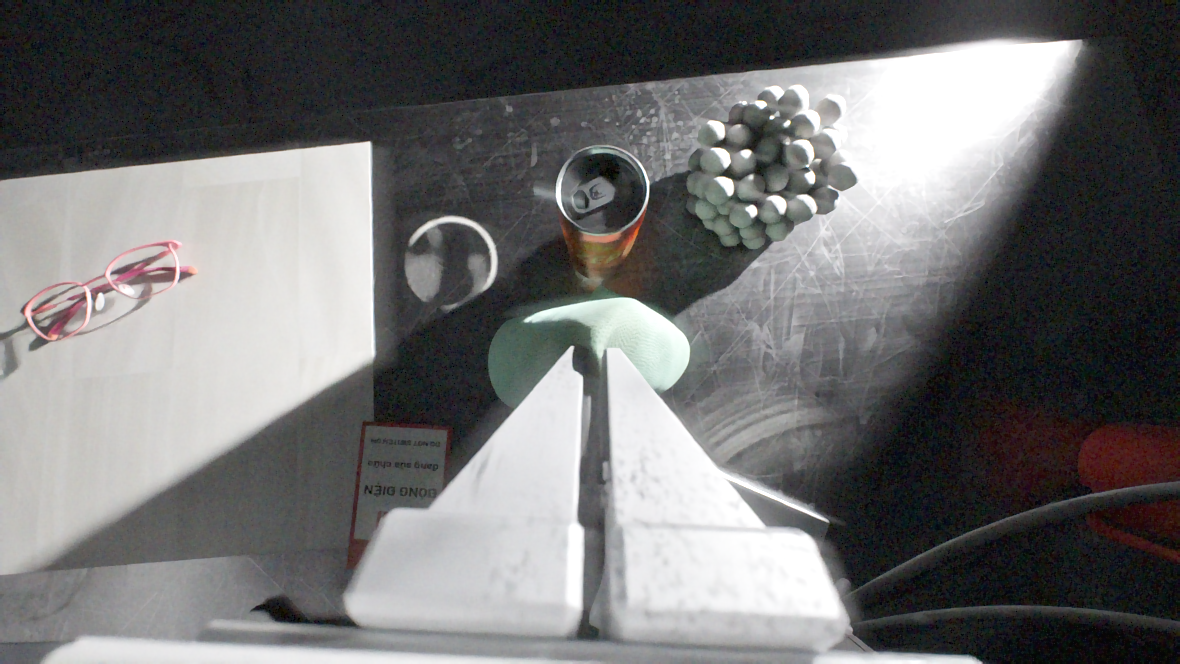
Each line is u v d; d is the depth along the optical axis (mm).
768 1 1305
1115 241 312
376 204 334
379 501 297
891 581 182
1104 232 314
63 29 1368
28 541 304
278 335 320
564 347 114
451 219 330
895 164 326
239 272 328
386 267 326
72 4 1380
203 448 309
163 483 307
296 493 303
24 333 326
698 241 322
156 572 300
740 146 266
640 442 68
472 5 1334
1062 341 303
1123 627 129
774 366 307
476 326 318
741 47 1285
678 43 1293
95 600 298
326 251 328
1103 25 1072
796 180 260
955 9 1282
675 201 327
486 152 337
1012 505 289
